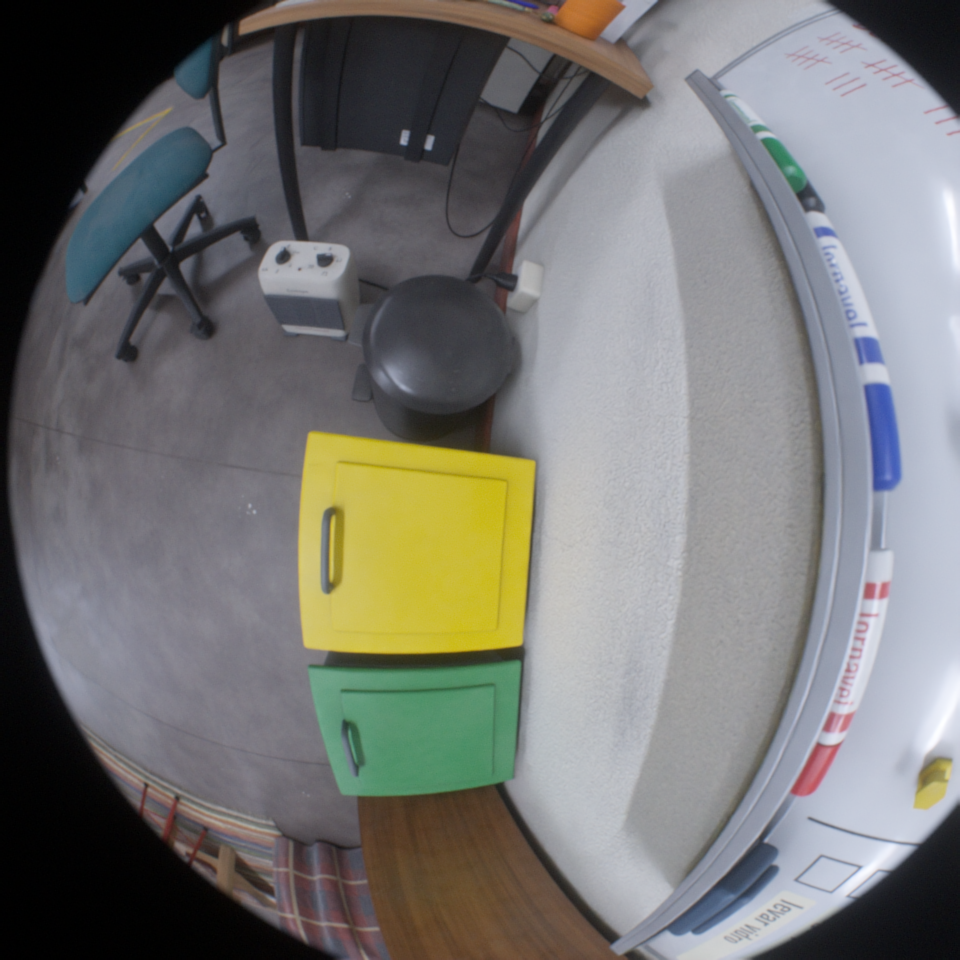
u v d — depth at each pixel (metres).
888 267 0.081
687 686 0.194
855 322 0.074
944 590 0.054
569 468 0.404
